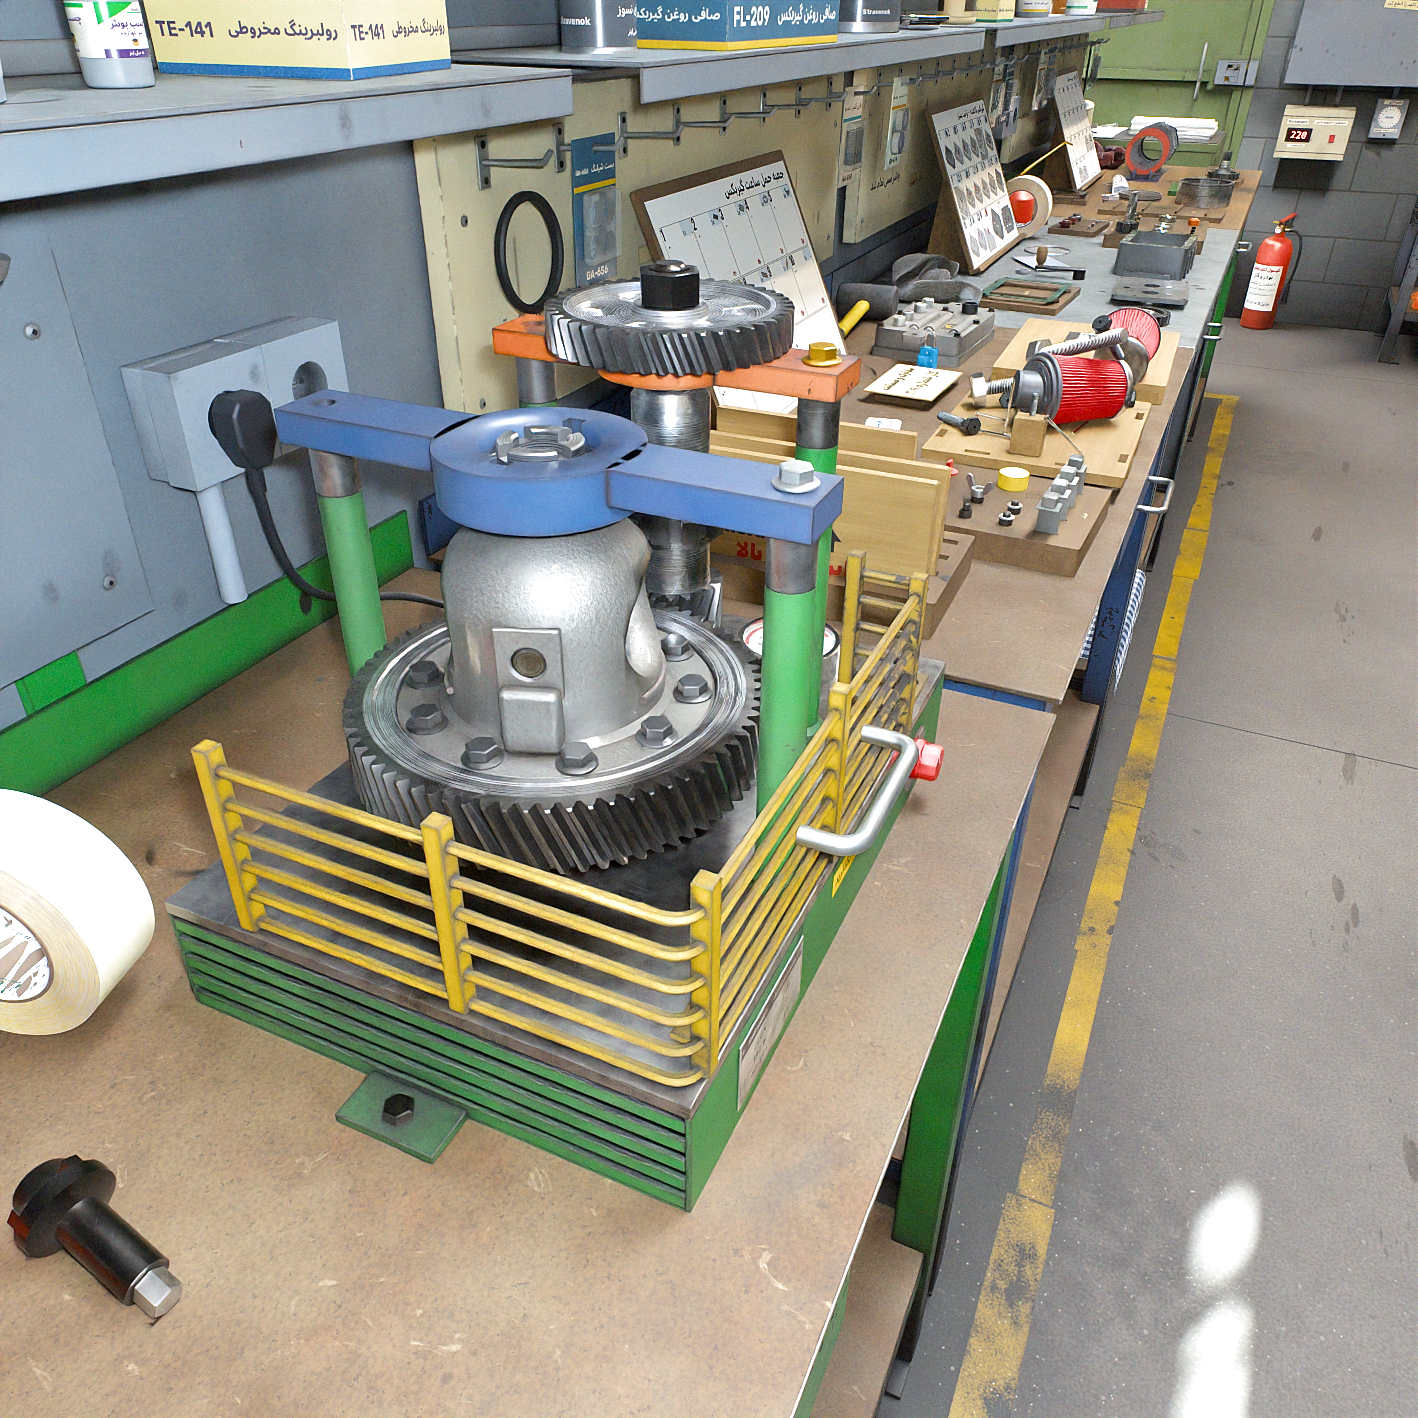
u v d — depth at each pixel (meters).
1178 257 2.255
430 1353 0.478
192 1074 0.599
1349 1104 1.655
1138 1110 1.641
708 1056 0.498
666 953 0.459
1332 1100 1.660
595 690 0.561
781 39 1.110
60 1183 0.498
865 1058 0.611
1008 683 0.946
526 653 0.544
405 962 0.566
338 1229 0.525
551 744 0.560
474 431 0.557
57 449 0.731
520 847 0.542
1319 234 5.358
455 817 0.533
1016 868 1.068
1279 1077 1.694
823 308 1.650
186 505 0.877
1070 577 1.119
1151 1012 1.799
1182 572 3.171
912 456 1.071
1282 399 4.536
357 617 0.647
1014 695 0.955
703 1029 0.490
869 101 1.954
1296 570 3.188
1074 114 3.348
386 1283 0.504
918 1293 1.256
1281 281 5.363
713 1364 0.475
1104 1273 1.433
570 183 1.188
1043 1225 1.486
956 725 0.891
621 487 0.516
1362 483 3.761
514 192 1.105
